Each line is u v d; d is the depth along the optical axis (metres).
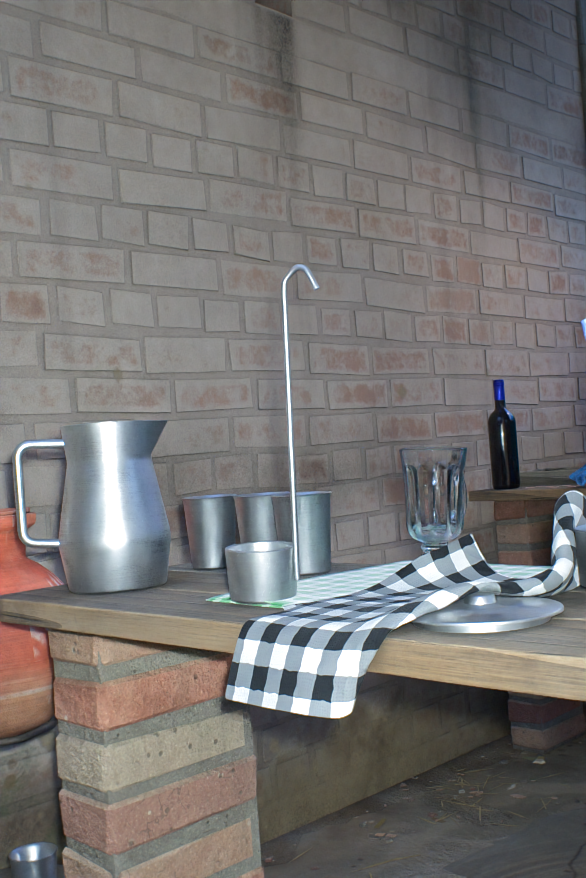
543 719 2.750
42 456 1.923
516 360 3.087
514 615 0.737
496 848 2.133
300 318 2.436
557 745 2.797
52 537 1.928
